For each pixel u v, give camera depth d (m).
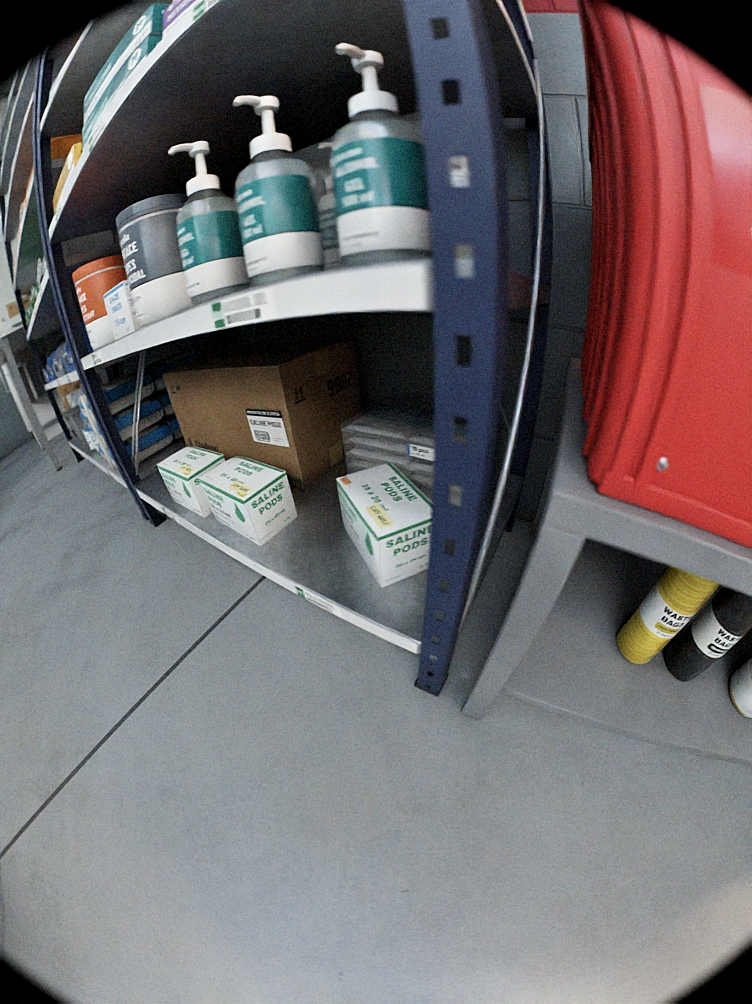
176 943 0.139
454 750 0.382
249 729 0.423
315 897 0.230
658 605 0.288
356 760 0.385
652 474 0.136
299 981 0.124
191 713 0.439
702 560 0.128
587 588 0.453
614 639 0.376
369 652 0.523
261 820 0.314
